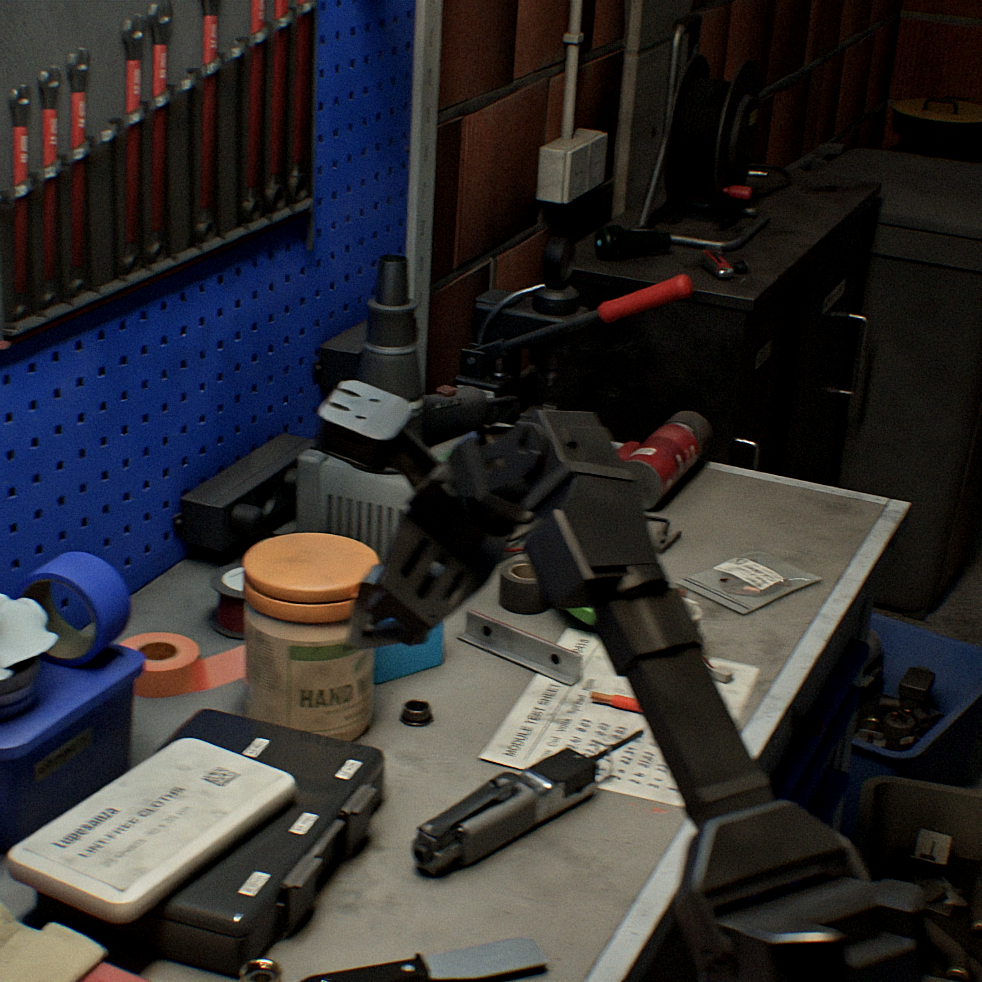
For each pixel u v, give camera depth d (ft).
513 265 9.911
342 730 5.828
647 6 10.819
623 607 3.347
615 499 3.449
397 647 6.227
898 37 17.802
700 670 3.345
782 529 7.585
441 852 5.210
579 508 3.371
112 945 4.895
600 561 3.320
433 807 5.575
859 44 16.428
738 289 9.812
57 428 6.338
